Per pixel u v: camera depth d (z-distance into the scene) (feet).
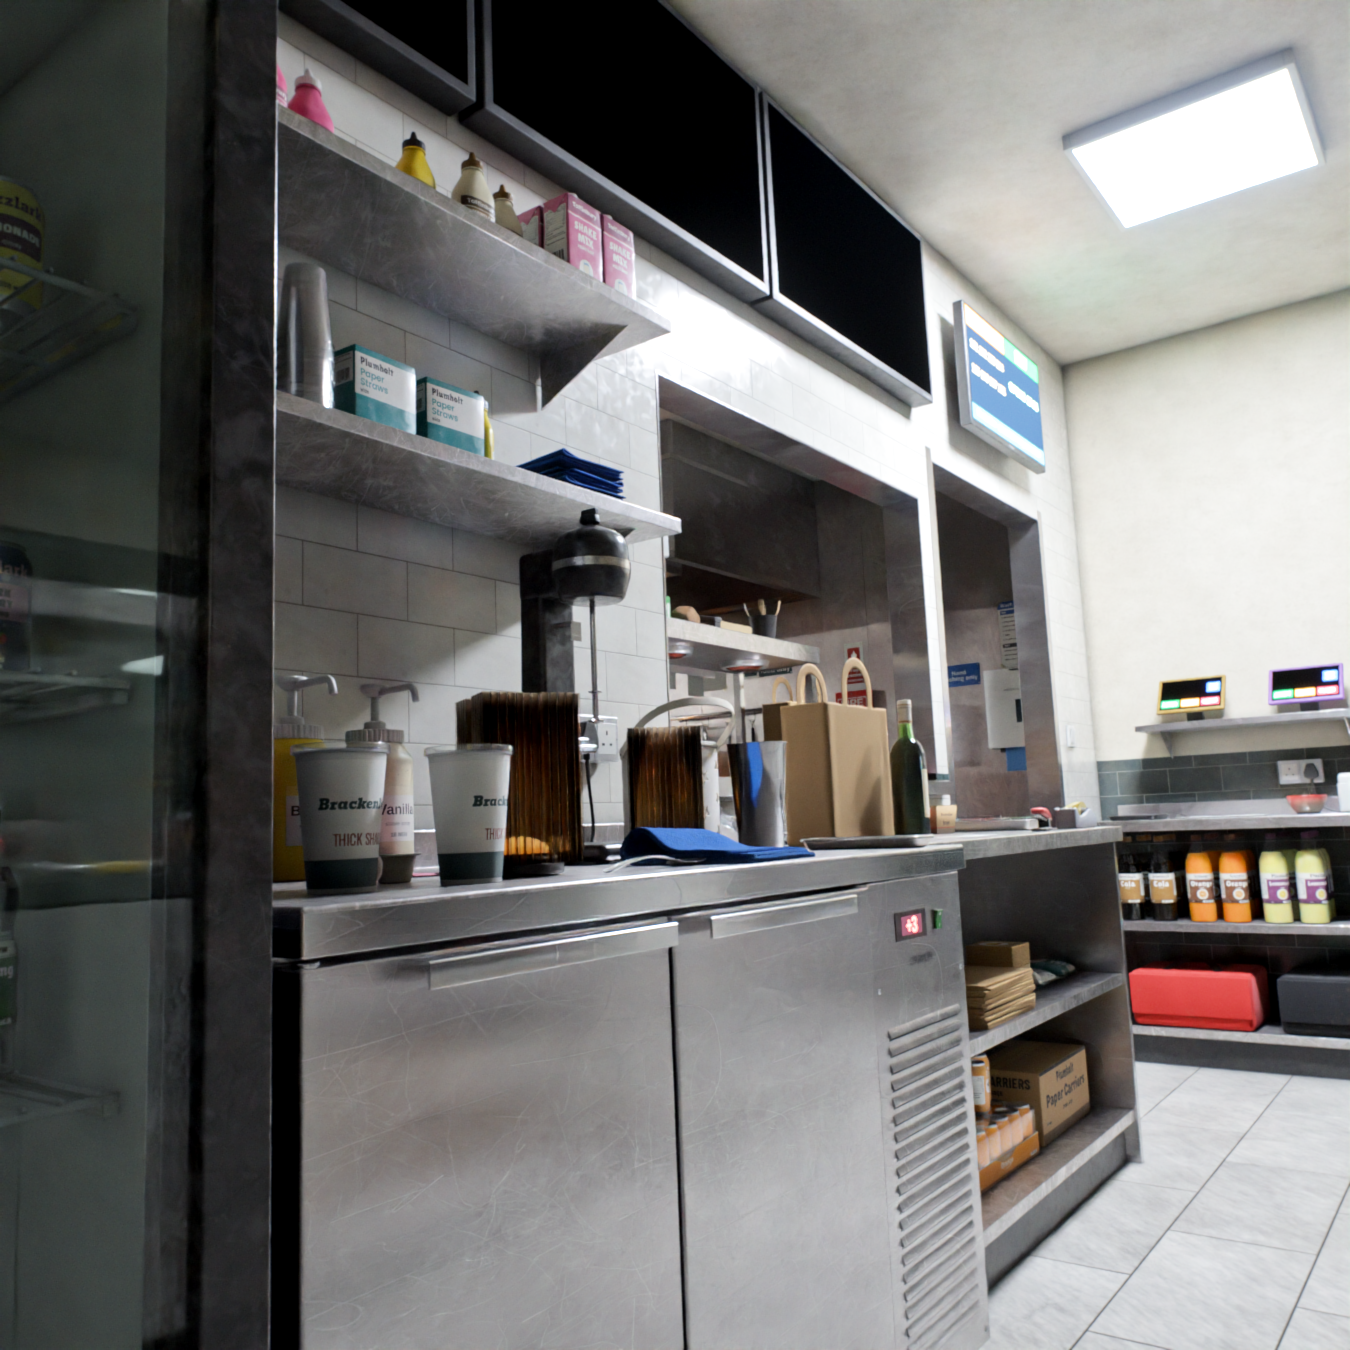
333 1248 2.867
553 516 6.246
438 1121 3.177
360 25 5.947
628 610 7.626
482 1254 3.252
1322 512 14.277
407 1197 3.065
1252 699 14.585
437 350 6.469
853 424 10.703
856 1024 5.138
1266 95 10.107
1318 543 14.276
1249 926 13.241
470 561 6.496
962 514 17.173
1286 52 9.700
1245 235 12.864
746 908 4.499
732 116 8.991
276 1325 2.827
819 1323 4.624
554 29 7.264
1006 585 16.670
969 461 13.036
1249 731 14.576
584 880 3.760
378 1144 3.009
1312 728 14.152
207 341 2.816
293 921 2.896
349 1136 2.940
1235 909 13.406
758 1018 4.511
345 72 6.144
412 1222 3.069
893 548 11.842
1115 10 9.149
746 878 4.516
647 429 8.028
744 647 10.174
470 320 6.592
